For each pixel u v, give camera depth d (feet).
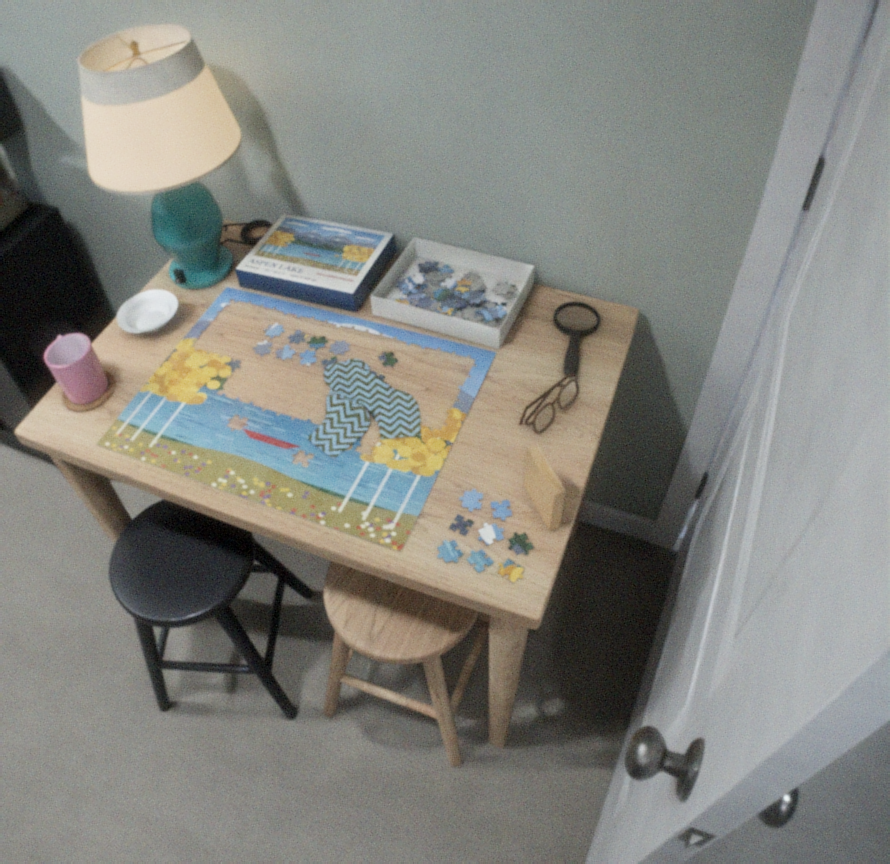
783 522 2.146
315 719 5.313
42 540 6.370
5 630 5.798
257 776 5.045
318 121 4.362
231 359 4.266
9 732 5.237
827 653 1.308
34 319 5.694
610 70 3.486
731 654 2.436
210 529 4.670
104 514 4.595
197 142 3.834
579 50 3.470
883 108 2.222
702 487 5.440
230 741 5.211
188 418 3.985
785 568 1.978
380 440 3.841
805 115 3.221
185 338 4.399
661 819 2.439
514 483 3.647
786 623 1.698
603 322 4.367
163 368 4.242
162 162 3.783
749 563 2.515
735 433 4.312
